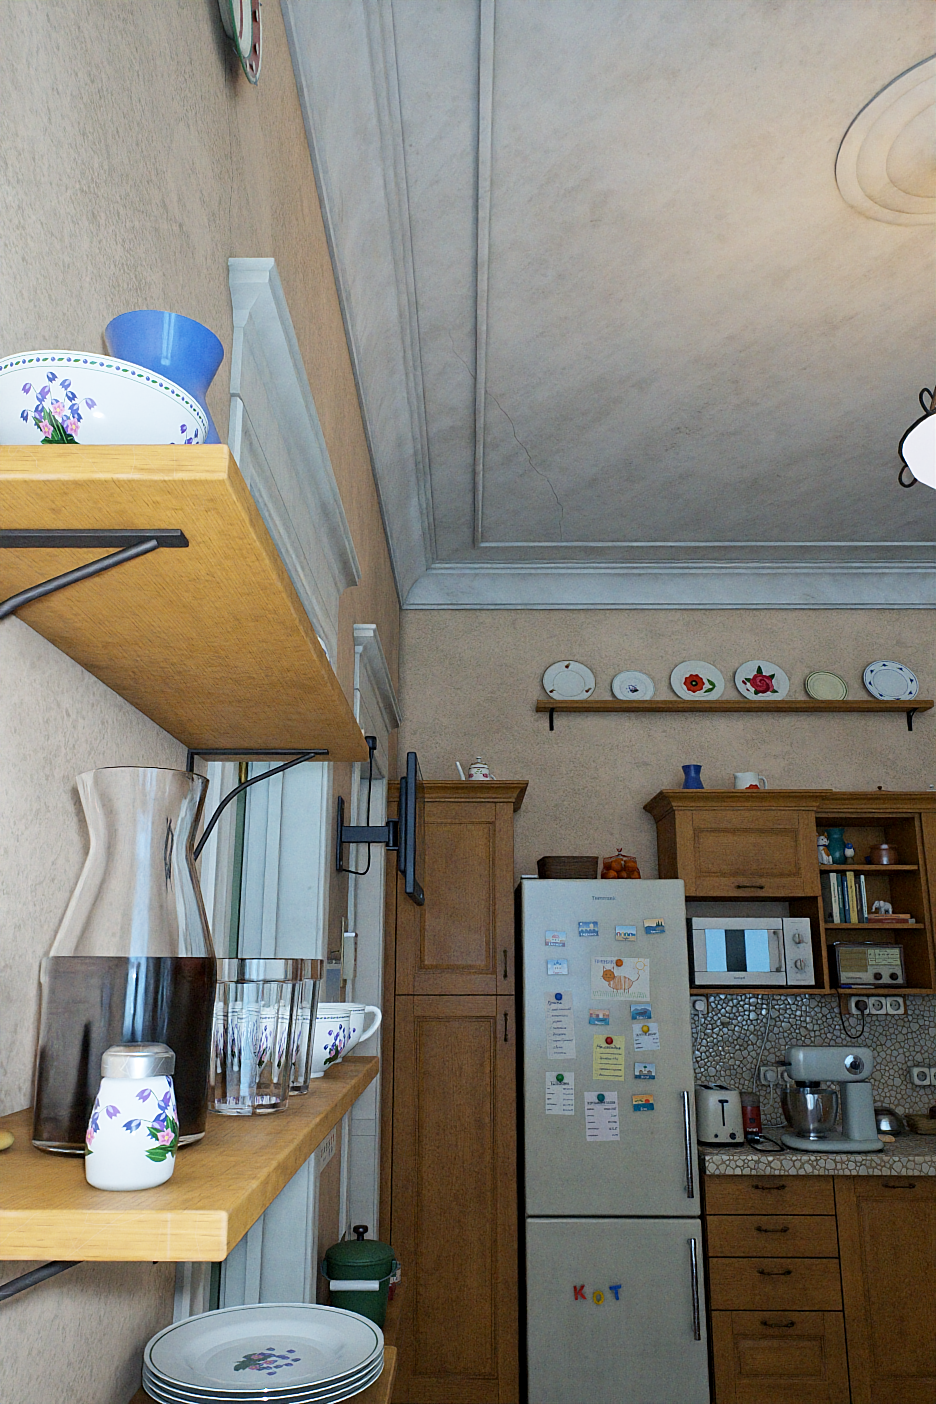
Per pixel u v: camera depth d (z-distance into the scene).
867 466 3.661
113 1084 0.478
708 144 2.224
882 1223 3.475
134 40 0.969
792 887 3.944
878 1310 3.412
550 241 2.525
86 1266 0.849
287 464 1.713
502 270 2.631
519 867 4.372
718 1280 3.437
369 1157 3.402
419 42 1.980
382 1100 3.584
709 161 2.272
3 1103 0.697
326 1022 0.920
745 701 4.429
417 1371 3.386
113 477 0.510
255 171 1.517
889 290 2.705
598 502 3.953
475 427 3.388
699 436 3.456
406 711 4.542
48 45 0.771
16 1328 0.717
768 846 3.984
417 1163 3.543
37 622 0.725
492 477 3.752
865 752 4.477
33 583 0.650
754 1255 3.454
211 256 1.259
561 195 2.373
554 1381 3.325
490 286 2.693
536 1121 3.516
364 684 2.969
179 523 0.561
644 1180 3.468
